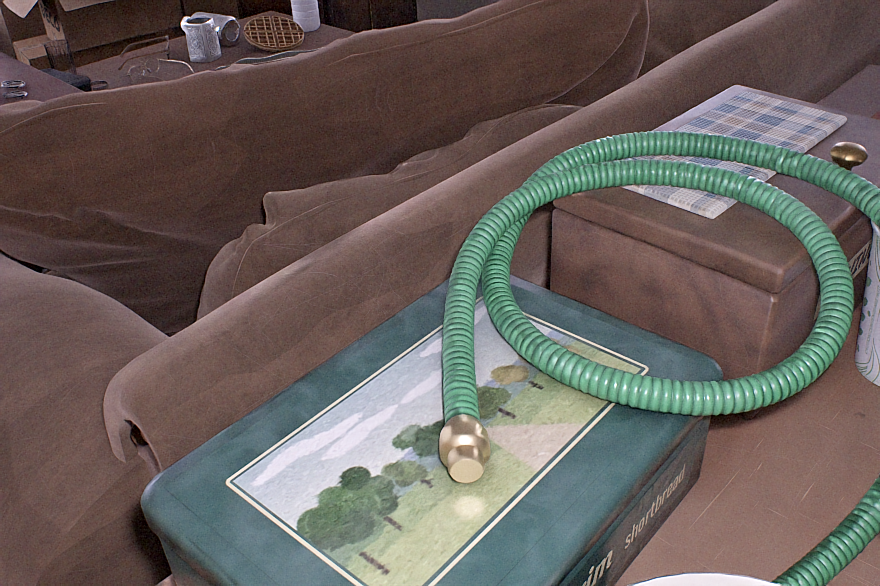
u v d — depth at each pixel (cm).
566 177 52.1
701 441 45.0
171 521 36.3
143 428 49.3
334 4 332.6
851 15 111.0
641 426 39.8
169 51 237.7
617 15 88.0
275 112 80.4
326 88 80.6
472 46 84.2
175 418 49.5
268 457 39.2
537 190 51.4
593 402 41.4
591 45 88.3
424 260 61.4
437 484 37.3
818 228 46.1
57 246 86.7
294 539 35.1
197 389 50.3
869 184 49.2
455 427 37.1
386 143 85.9
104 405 54.1
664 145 55.6
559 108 92.5
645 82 82.8
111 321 74.5
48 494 57.0
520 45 85.5
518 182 68.0
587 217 54.4
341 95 80.7
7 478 59.2
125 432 55.4
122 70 234.0
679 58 88.5
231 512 36.5
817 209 51.0
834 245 45.2
